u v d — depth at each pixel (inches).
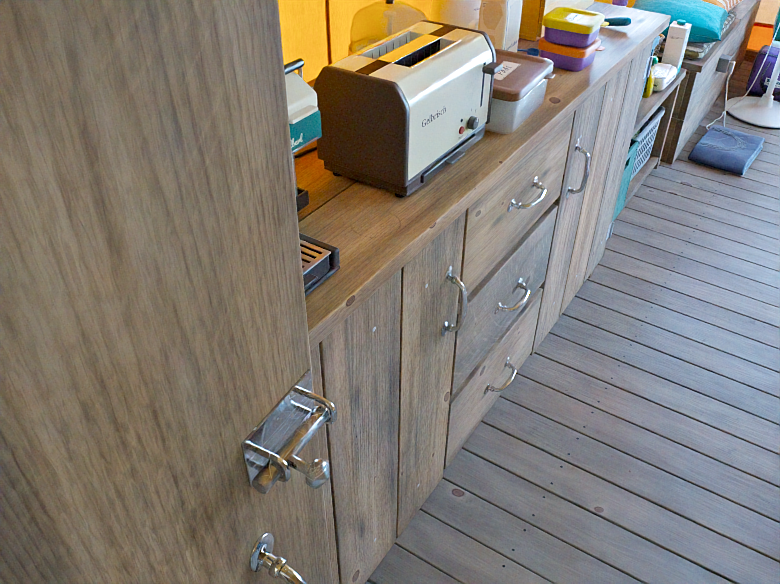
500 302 59.40
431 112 39.62
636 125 91.47
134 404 11.38
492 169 44.42
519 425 73.47
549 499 66.15
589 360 81.34
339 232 38.52
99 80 8.79
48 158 8.47
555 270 72.02
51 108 8.28
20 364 9.03
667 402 76.07
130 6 8.85
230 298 12.95
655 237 102.08
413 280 42.39
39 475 9.92
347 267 35.94
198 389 12.91
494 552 61.69
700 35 108.17
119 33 8.83
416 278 42.67
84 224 9.30
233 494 15.34
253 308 13.76
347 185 42.67
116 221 9.81
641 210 108.11
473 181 43.16
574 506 65.52
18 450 9.43
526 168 52.86
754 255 98.66
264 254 13.52
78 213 9.15
